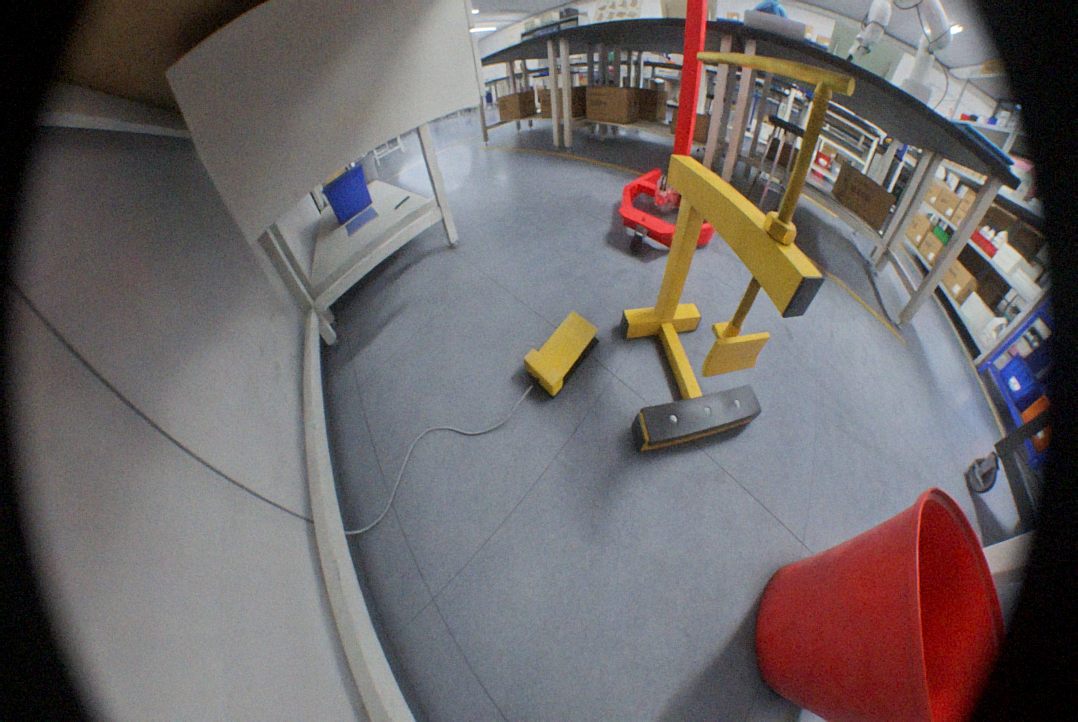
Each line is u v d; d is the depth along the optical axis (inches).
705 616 9.87
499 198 50.01
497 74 323.68
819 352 17.47
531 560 14.25
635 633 10.57
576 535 14.75
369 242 33.02
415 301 32.56
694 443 16.54
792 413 15.19
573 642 10.99
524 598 12.91
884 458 8.29
